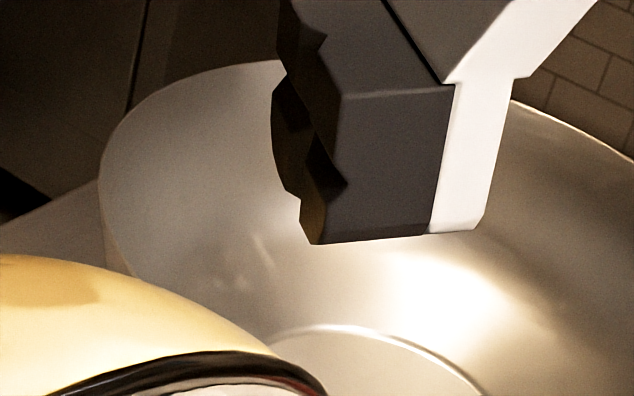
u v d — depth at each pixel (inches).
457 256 18.22
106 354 6.29
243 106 16.97
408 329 17.75
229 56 70.79
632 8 103.27
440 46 3.89
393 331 17.73
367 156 3.93
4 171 83.73
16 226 18.22
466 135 3.99
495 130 4.01
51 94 70.74
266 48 74.12
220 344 6.99
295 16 4.15
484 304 17.86
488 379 17.20
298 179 4.43
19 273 6.90
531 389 16.89
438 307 17.90
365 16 4.15
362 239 4.20
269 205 17.74
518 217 18.00
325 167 4.12
